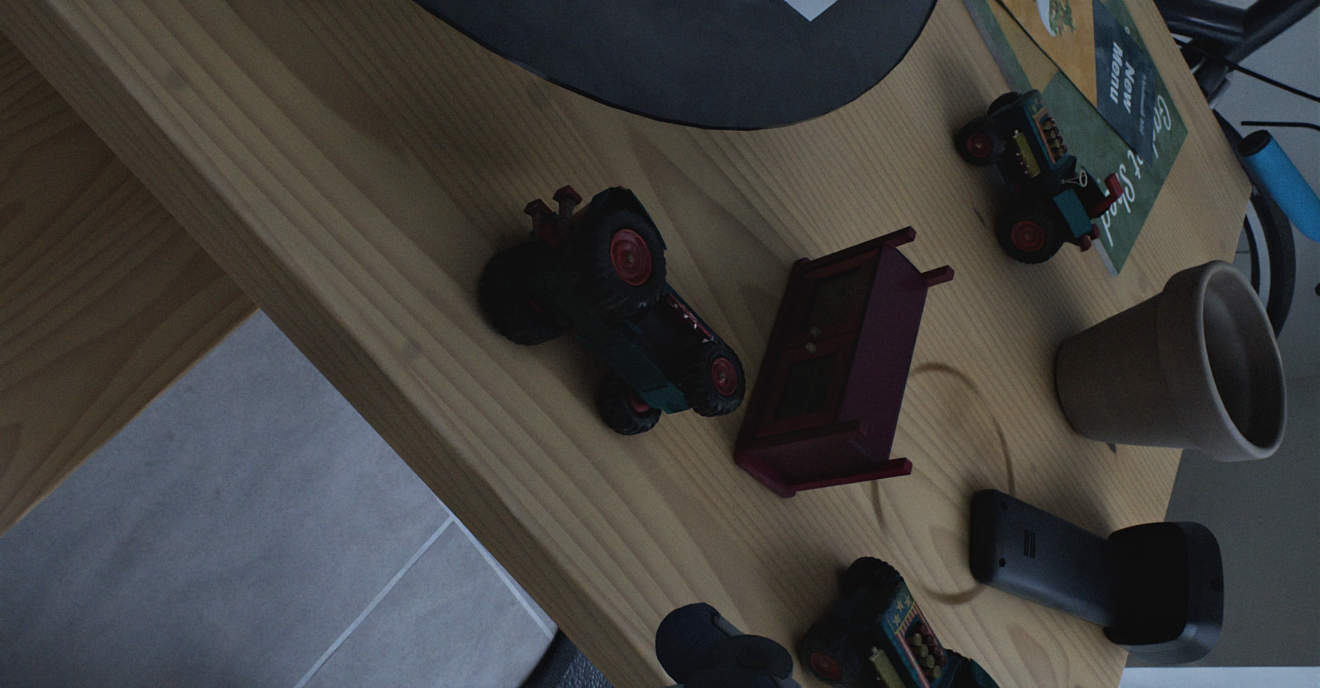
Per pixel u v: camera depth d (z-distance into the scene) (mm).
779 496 505
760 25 466
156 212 638
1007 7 733
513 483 412
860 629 481
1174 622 616
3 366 570
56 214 602
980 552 585
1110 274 767
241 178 368
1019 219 661
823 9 494
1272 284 1282
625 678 527
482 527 496
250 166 370
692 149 515
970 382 627
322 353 462
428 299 405
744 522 487
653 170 495
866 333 480
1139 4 899
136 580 1009
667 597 449
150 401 615
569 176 462
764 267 531
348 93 401
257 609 1074
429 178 416
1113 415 655
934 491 583
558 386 435
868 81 500
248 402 1110
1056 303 709
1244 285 662
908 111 643
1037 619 620
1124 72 836
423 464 484
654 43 415
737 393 419
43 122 608
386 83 412
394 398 397
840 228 578
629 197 403
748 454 487
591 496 435
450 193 421
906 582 552
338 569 1135
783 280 539
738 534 483
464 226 422
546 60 375
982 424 626
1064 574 613
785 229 548
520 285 405
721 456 486
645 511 451
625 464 449
